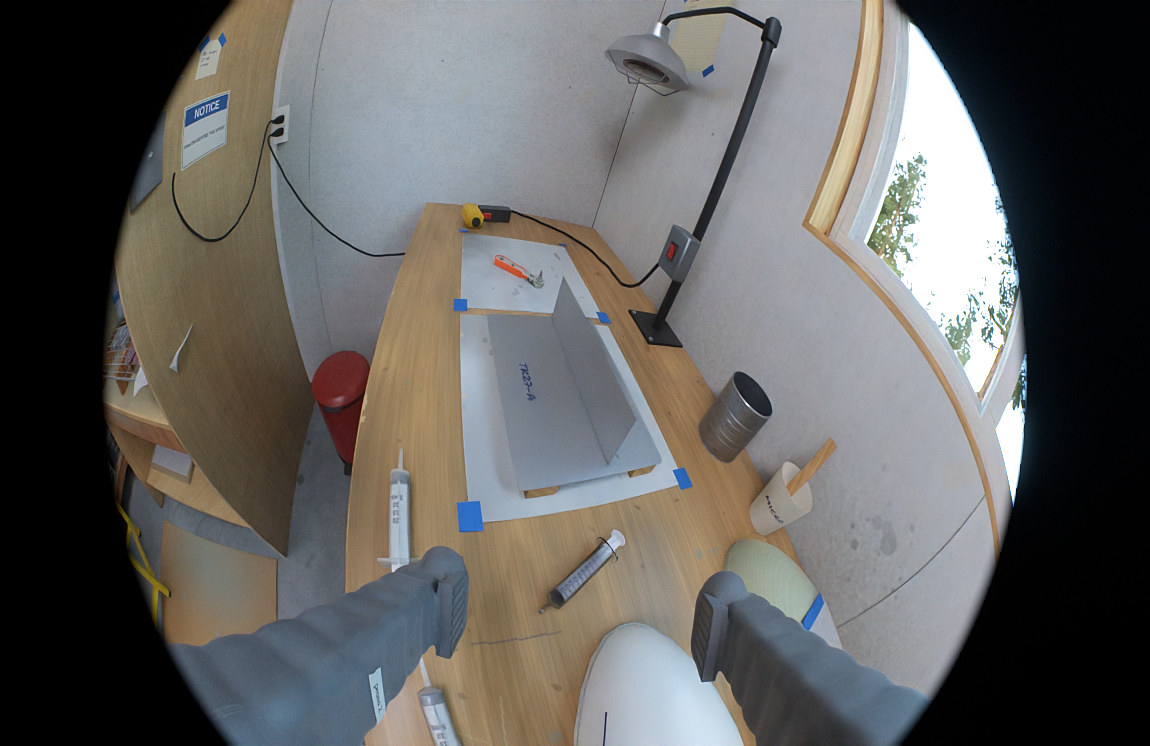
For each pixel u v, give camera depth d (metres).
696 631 0.120
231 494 0.385
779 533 0.343
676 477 0.365
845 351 0.285
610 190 0.909
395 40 0.428
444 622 0.107
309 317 0.862
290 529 0.702
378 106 0.545
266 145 0.395
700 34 0.426
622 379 0.434
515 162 0.811
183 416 0.214
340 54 0.372
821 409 0.324
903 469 0.178
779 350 0.401
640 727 0.123
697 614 0.125
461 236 0.653
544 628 0.211
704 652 0.097
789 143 0.321
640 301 0.692
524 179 0.856
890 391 0.211
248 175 0.360
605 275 0.730
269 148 0.383
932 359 0.141
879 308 0.224
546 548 0.263
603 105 0.746
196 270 0.235
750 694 0.054
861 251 0.287
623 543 0.273
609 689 0.158
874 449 0.230
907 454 0.175
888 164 0.197
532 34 0.546
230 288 0.403
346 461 0.969
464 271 0.543
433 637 0.102
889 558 0.167
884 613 0.140
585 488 0.319
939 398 0.128
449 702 0.142
